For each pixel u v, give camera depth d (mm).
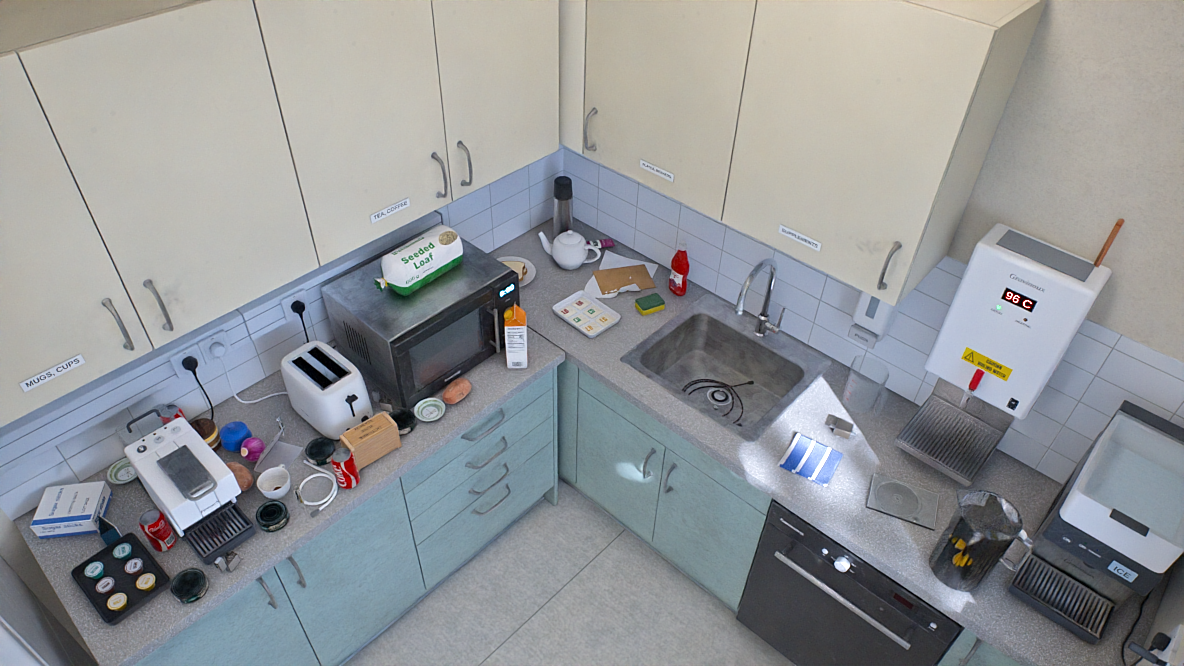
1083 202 1852
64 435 2016
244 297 1920
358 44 1820
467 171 2291
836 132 1859
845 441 2366
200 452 1959
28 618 1832
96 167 1512
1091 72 1707
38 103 1383
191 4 1506
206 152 1669
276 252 1928
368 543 2383
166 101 1554
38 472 2066
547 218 3224
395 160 2070
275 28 1651
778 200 2078
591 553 3092
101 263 1611
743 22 1887
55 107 1407
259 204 1828
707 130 2129
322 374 2262
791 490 2224
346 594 2425
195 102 1599
